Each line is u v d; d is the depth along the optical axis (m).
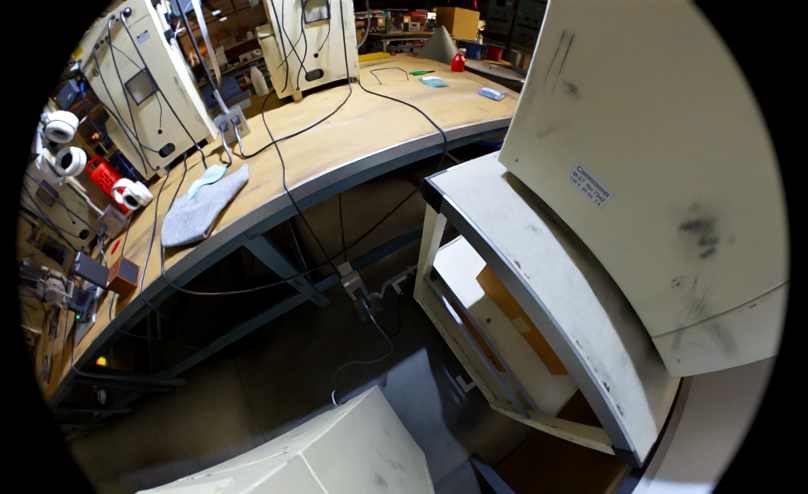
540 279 0.254
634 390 0.162
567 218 0.269
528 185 0.309
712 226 0.073
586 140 0.184
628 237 0.185
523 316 0.471
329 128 0.514
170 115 0.372
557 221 0.305
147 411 0.574
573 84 0.154
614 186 0.178
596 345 0.204
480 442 0.712
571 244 0.282
